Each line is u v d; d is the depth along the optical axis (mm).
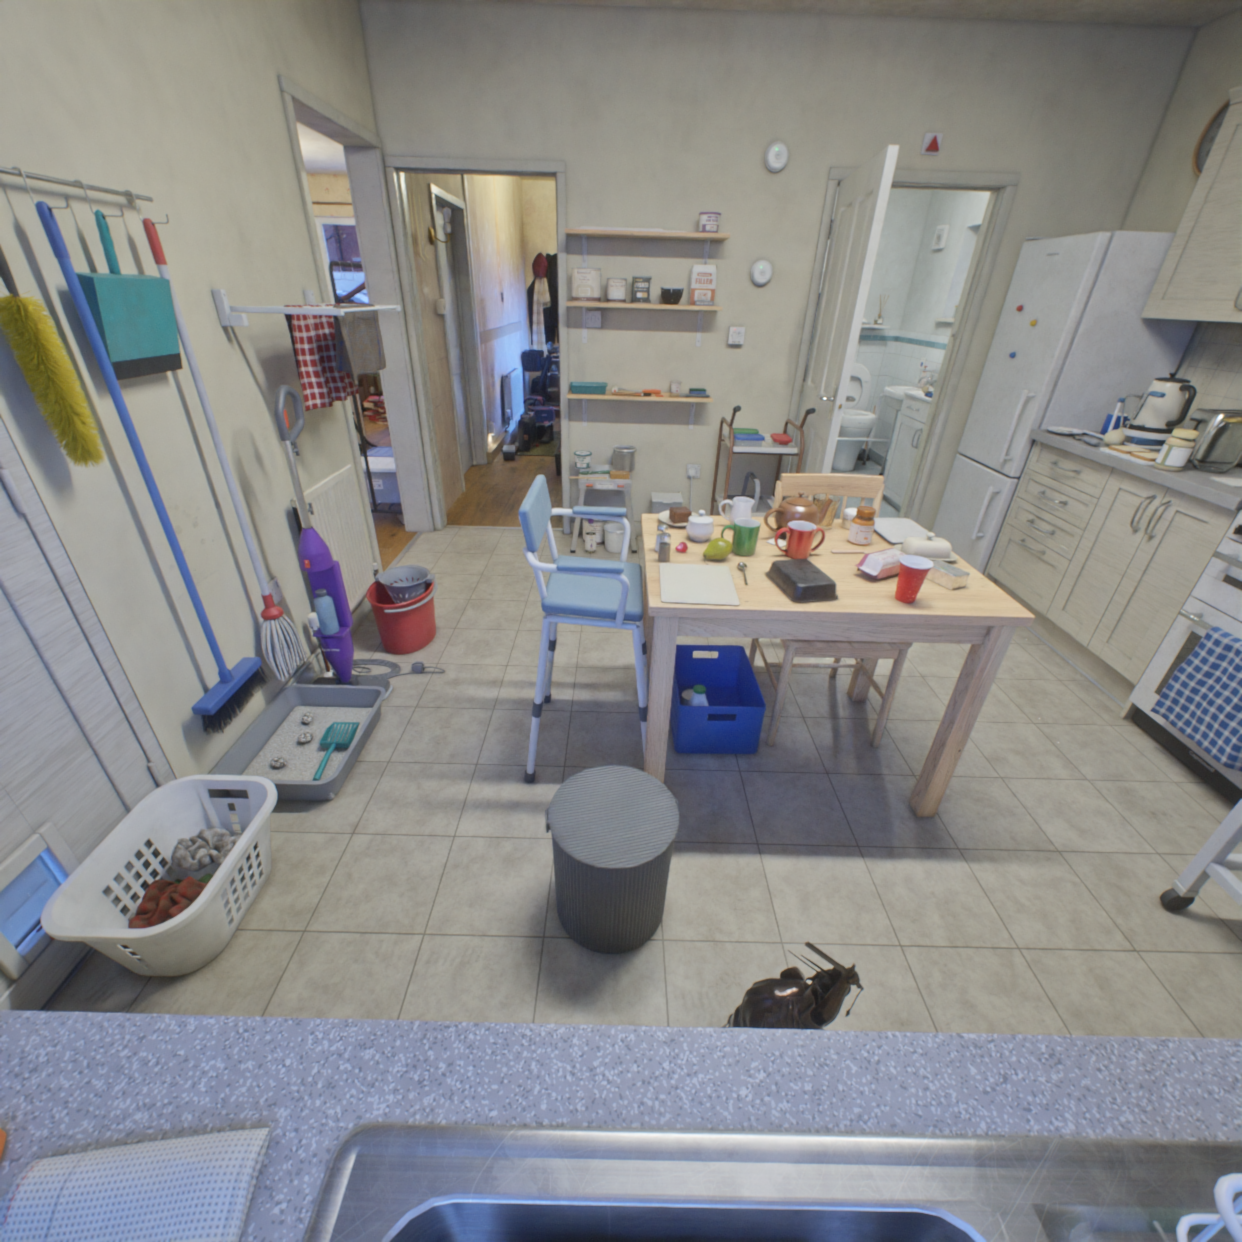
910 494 3814
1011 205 2987
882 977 1401
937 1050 461
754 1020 1002
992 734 2204
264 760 1935
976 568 3207
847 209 2804
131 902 1423
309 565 1962
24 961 1233
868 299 5318
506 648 2641
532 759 1883
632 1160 396
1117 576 2347
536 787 1907
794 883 1620
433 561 3458
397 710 2234
